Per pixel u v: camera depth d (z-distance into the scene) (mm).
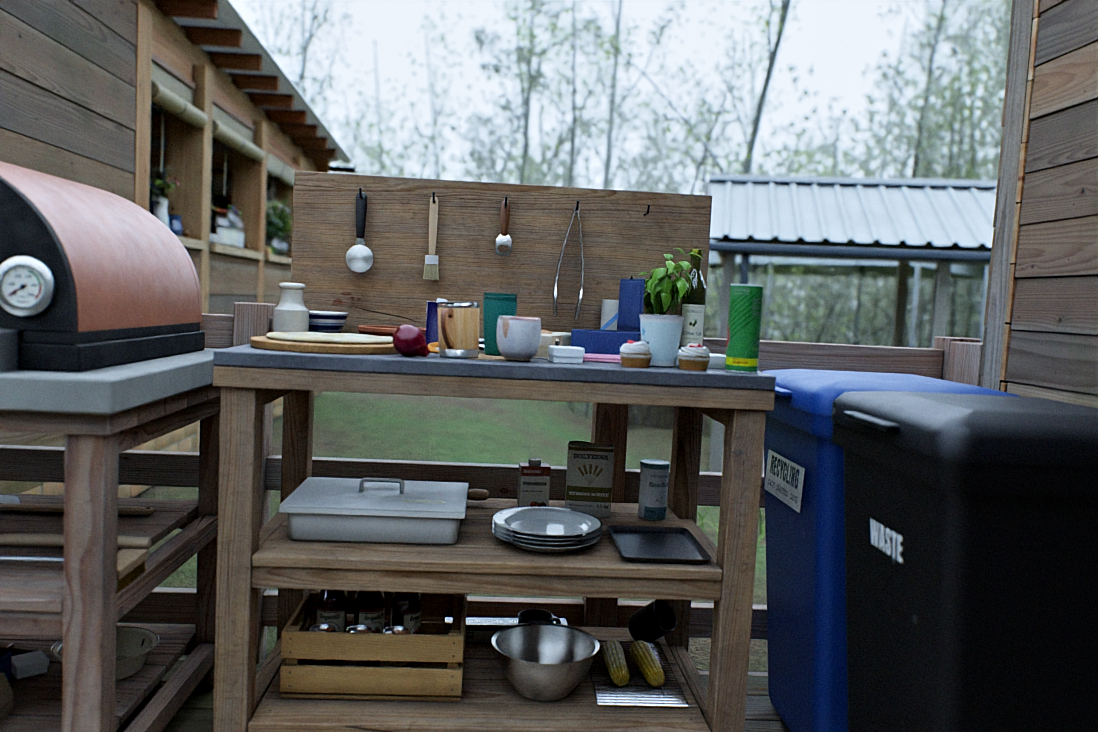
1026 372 2129
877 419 1534
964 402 1540
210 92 5087
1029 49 2173
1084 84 1965
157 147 8070
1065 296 2001
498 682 2022
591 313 2323
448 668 1904
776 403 2125
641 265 2321
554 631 2095
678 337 1861
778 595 2202
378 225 2272
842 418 1710
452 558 1797
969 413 1394
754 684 2470
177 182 4698
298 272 2269
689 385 1762
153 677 2004
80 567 1536
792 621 2101
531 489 2187
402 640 1886
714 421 7790
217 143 8099
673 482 2333
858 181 8396
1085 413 1452
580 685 2028
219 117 5461
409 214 2275
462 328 1793
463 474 2456
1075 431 1347
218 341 2388
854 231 7465
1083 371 1925
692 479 2323
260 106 6415
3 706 1781
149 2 4425
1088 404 1909
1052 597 1379
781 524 2163
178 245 2172
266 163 6377
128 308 1774
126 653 2109
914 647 1481
